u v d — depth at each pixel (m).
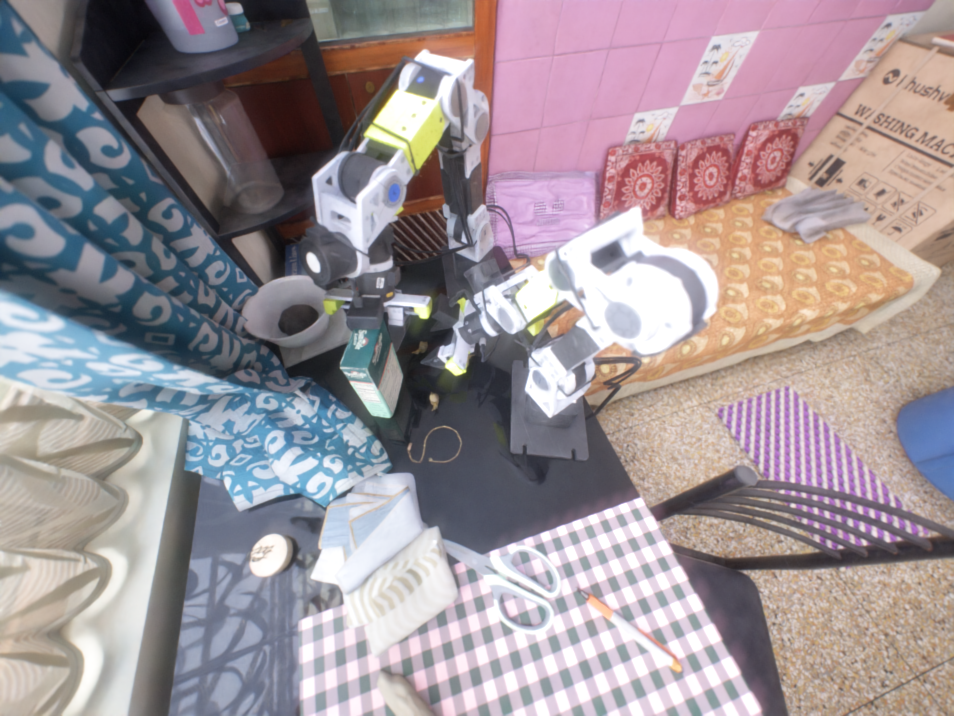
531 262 1.343
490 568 0.445
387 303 0.476
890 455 1.251
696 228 1.453
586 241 0.273
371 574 0.427
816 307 1.190
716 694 0.376
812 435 1.289
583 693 0.377
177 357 0.428
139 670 0.383
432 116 0.384
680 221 1.482
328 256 0.366
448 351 0.545
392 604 0.400
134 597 0.417
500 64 0.976
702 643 0.400
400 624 0.396
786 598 1.015
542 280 0.351
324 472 0.498
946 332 1.565
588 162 1.339
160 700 0.398
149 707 0.384
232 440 0.538
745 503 0.493
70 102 0.311
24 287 0.277
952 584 1.030
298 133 0.955
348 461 0.493
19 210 0.239
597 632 0.407
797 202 1.453
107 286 0.300
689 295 0.245
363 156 0.376
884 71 1.341
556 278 0.318
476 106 0.436
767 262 1.327
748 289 1.247
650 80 1.143
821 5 1.105
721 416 1.338
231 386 0.403
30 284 0.276
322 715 0.370
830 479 1.200
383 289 0.462
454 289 0.722
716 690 0.378
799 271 1.297
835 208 1.439
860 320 1.448
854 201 1.520
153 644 0.407
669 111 1.258
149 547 0.447
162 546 0.453
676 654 0.395
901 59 1.293
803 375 1.446
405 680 0.381
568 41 0.979
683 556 0.730
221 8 0.598
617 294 0.265
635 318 0.260
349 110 0.945
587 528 0.470
